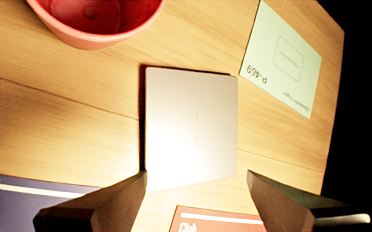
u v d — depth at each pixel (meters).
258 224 0.357
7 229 0.187
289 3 0.392
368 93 1.981
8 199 0.189
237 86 0.311
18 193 0.194
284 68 0.380
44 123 0.208
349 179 2.445
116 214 0.112
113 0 0.230
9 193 0.190
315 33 0.436
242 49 0.333
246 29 0.337
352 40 2.429
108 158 0.239
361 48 2.568
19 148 0.196
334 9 2.210
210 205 0.309
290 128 0.396
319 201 0.098
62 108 0.216
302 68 0.407
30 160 0.201
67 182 0.219
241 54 0.333
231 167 0.309
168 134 0.259
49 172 0.210
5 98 0.190
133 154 0.253
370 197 2.866
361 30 2.583
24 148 0.199
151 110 0.248
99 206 0.096
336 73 0.481
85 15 0.215
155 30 0.263
